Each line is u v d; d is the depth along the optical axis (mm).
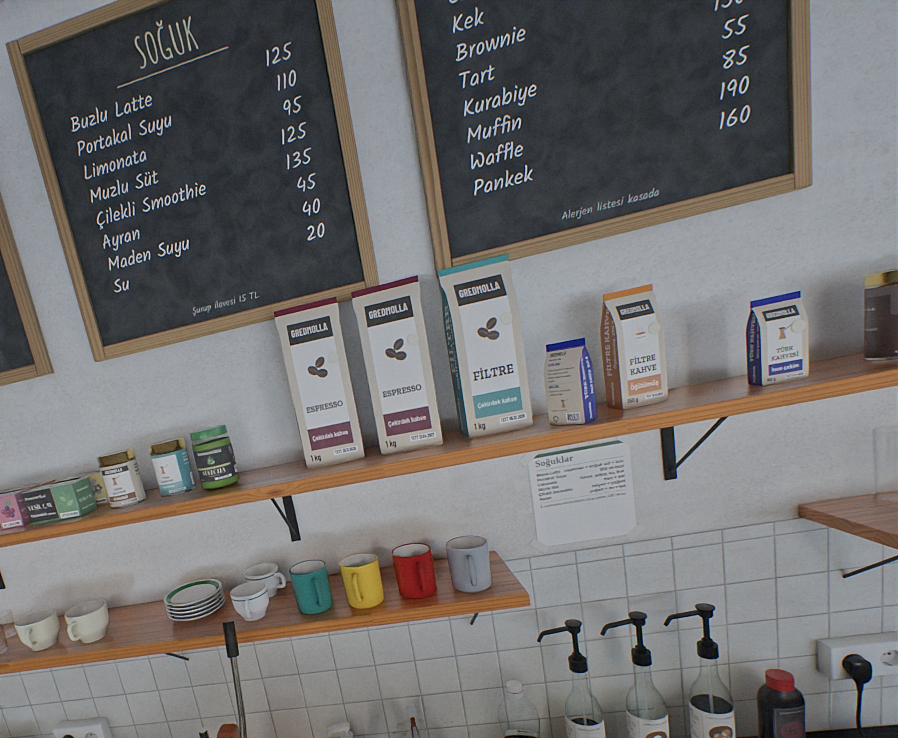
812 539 1118
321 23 1016
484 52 998
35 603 1442
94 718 1484
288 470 1136
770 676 1102
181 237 1152
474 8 984
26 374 1266
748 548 1140
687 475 1132
